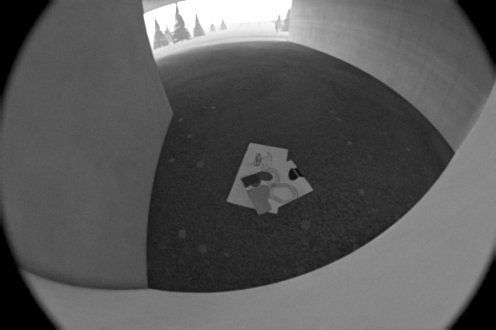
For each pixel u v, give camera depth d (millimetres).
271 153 827
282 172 743
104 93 328
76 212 182
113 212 344
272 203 637
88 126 266
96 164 302
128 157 497
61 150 156
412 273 69
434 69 848
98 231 246
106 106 351
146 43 571
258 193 671
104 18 170
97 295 97
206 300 273
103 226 275
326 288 196
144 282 345
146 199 584
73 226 156
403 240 199
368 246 390
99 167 316
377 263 183
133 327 57
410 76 1482
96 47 210
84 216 209
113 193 368
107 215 309
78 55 143
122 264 287
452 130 856
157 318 112
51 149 119
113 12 197
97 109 303
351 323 58
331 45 3457
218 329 108
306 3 3368
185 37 23350
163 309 162
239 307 206
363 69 2706
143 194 568
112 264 244
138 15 383
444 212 120
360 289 123
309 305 146
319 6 2908
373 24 1663
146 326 74
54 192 118
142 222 502
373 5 1271
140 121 613
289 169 755
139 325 69
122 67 409
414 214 344
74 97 185
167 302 218
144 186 591
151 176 676
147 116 688
